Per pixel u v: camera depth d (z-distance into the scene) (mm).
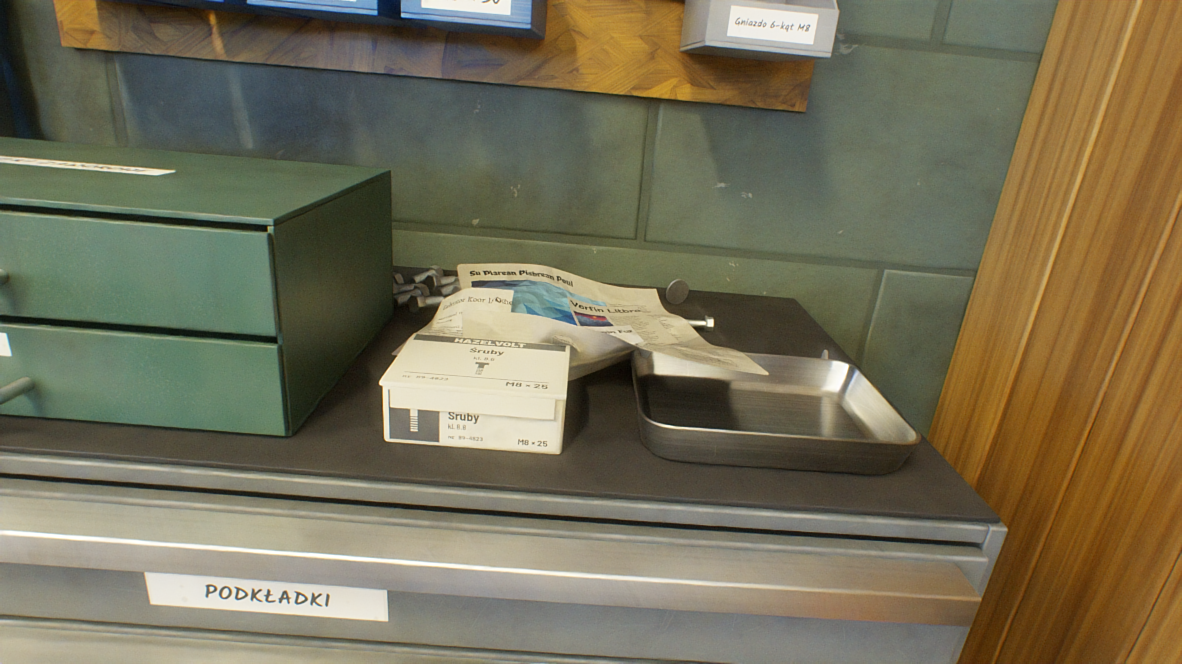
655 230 764
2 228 341
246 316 359
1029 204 695
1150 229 543
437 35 675
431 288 670
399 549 340
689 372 508
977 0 678
